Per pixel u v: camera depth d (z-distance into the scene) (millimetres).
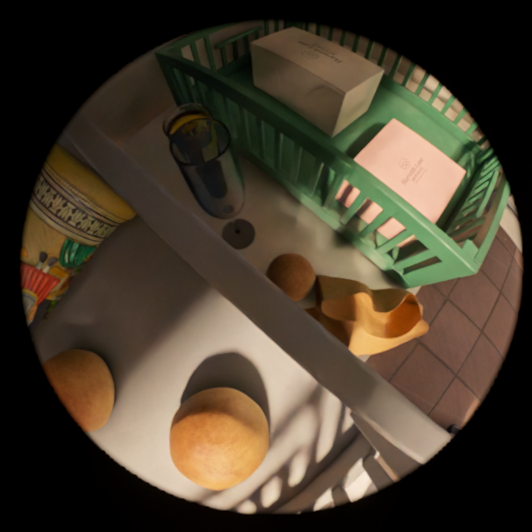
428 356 544
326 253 372
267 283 59
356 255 370
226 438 130
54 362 147
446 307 572
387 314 326
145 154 423
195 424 134
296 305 58
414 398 521
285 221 385
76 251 160
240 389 182
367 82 335
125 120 439
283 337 56
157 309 197
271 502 157
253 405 161
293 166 323
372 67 336
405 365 541
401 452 102
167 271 205
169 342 191
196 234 62
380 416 51
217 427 133
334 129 395
